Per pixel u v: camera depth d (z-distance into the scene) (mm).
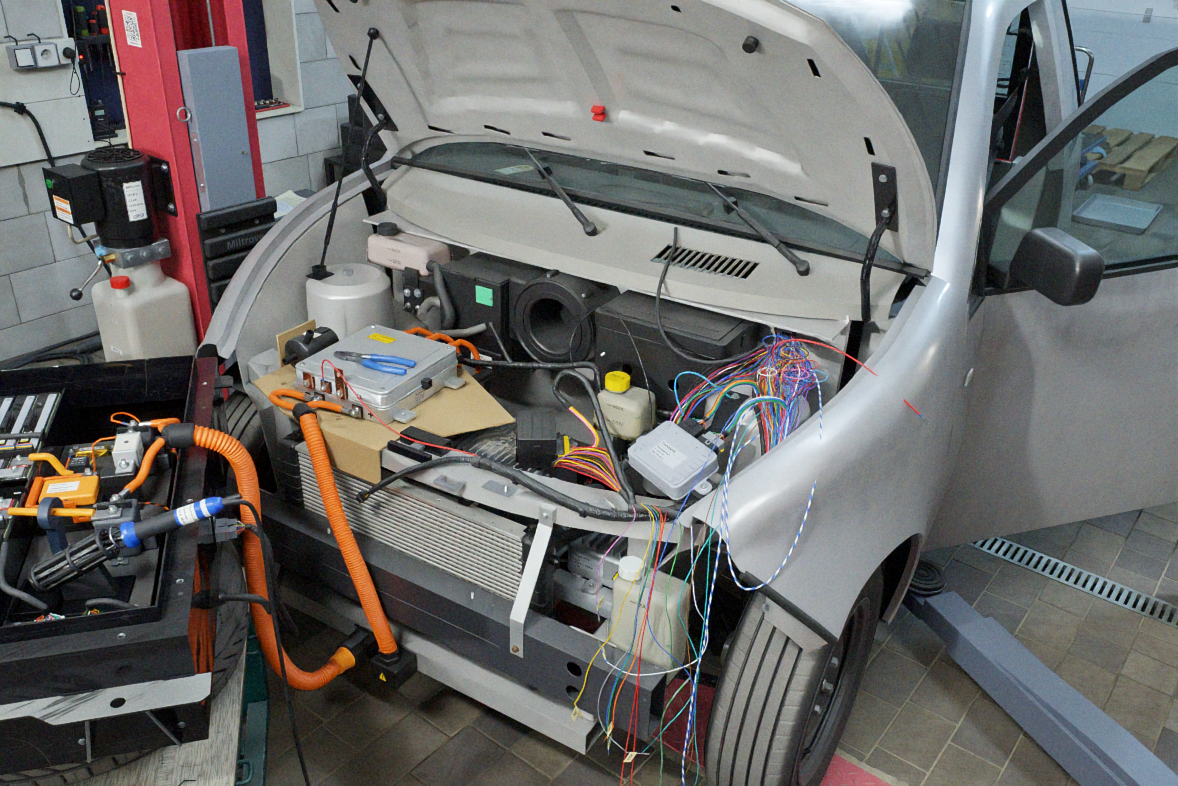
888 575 2383
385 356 2013
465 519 1851
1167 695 2416
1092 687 2431
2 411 1751
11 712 1228
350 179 2538
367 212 2555
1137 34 7451
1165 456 2582
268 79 4488
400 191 2491
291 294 2343
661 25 1718
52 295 3828
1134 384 2400
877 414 1713
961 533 2491
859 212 1935
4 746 1268
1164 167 6950
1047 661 2506
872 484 1740
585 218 2213
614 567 1882
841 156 1816
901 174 1781
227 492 2112
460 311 2295
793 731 1737
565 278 2165
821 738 2094
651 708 1745
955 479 2358
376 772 2128
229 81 2611
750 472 1638
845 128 1735
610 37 1845
